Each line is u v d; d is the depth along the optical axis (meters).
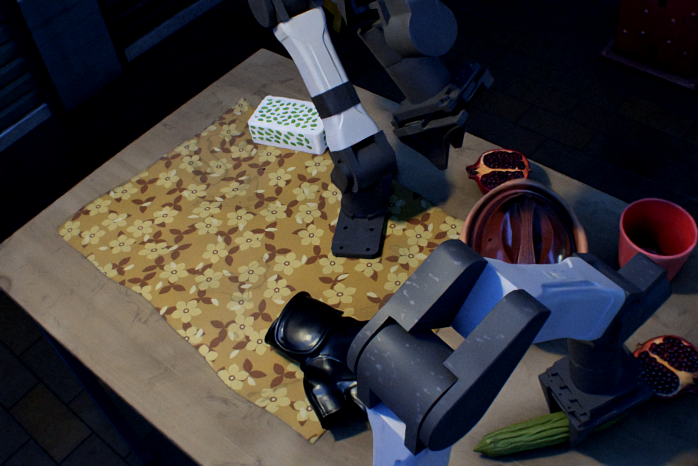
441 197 1.165
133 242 1.171
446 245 0.529
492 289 0.528
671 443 0.853
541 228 0.970
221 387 0.978
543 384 0.844
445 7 0.731
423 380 0.495
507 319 0.486
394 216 1.148
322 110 1.037
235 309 1.061
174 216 1.200
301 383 0.969
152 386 0.989
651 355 0.886
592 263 0.680
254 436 0.925
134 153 1.319
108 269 1.137
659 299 0.744
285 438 0.919
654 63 2.550
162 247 1.157
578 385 0.792
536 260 0.934
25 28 2.493
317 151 1.251
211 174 1.257
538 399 0.916
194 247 1.149
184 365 1.007
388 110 1.321
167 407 0.965
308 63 1.005
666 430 0.865
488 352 0.483
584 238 0.969
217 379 0.987
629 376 0.791
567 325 0.602
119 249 1.163
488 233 0.979
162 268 1.127
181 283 1.103
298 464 0.894
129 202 1.233
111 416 1.563
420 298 0.519
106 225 1.203
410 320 0.516
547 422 0.856
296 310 0.967
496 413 0.910
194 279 1.106
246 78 1.432
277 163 1.257
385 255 1.098
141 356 1.024
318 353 0.935
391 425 0.542
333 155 1.066
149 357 1.022
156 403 0.971
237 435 0.928
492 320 0.490
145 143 1.334
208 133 1.330
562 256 0.943
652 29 2.464
